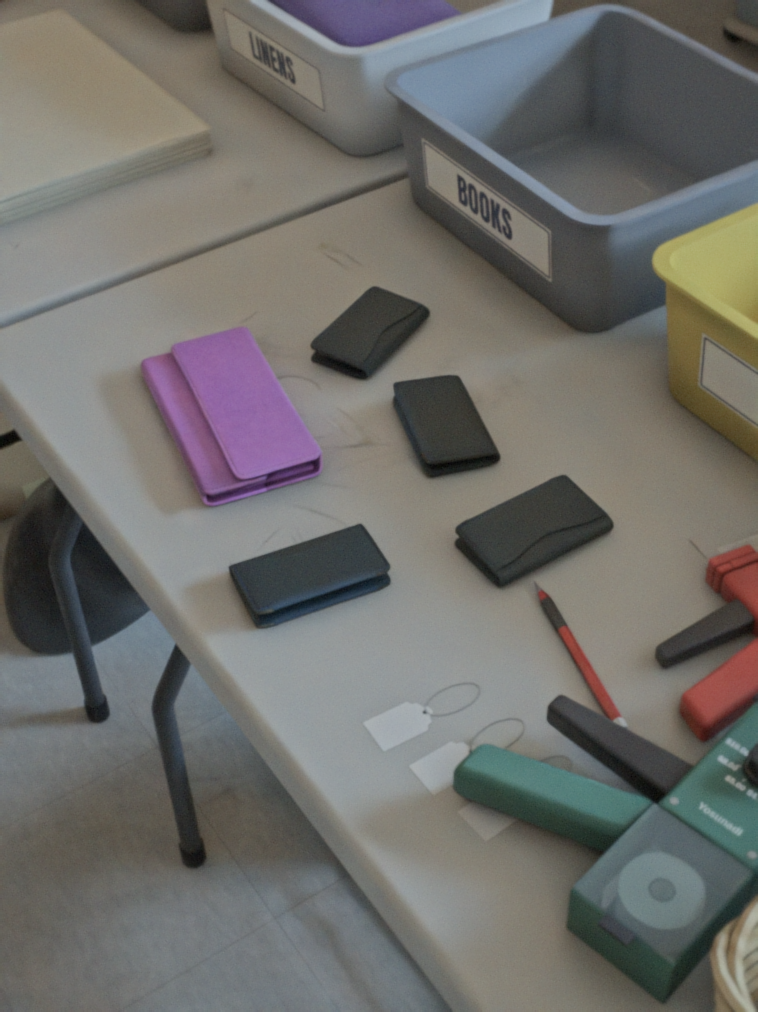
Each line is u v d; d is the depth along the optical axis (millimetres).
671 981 763
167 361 1196
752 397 1067
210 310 1283
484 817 872
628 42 1430
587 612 996
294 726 929
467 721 928
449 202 1333
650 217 1164
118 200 1431
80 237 1381
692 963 781
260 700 946
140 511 1087
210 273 1328
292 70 1488
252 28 1519
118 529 1073
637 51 1423
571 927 808
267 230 1382
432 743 915
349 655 973
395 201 1414
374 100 1429
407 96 1302
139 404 1185
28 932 1645
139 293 1306
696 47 1359
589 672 945
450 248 1347
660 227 1181
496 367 1208
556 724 899
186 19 1698
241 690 953
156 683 1917
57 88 1552
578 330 1244
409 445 1135
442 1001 1567
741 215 1134
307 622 997
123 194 1439
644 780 856
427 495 1091
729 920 799
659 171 1434
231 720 1867
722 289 1156
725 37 3299
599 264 1175
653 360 1209
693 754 903
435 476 1104
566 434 1140
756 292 1184
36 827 1752
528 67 1415
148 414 1174
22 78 1573
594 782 847
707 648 956
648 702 935
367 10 1516
